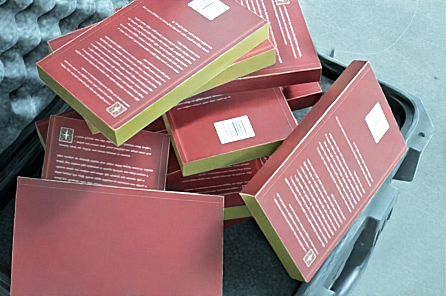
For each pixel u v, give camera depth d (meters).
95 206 0.720
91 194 0.723
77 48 0.756
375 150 0.832
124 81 0.730
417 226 0.976
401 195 1.004
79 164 0.746
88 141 0.756
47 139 0.746
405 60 1.149
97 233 0.712
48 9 0.790
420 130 0.902
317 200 0.774
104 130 0.706
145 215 0.730
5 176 0.820
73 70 0.736
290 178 0.749
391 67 1.139
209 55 0.756
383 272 0.932
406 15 1.207
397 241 0.961
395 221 0.979
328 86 0.947
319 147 0.774
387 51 1.158
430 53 1.161
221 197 0.755
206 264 0.730
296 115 0.917
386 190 0.848
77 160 0.747
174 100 0.735
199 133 0.776
